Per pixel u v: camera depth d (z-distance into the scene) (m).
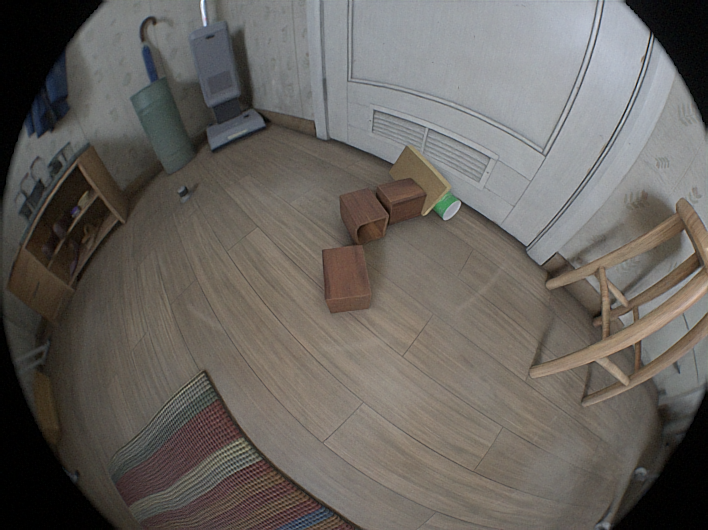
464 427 0.266
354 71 0.466
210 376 0.294
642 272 0.186
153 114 0.422
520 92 0.253
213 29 0.343
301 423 0.272
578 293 0.386
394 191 0.464
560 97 0.194
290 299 0.396
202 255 0.443
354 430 0.271
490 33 0.191
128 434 0.144
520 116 0.292
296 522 0.143
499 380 0.310
